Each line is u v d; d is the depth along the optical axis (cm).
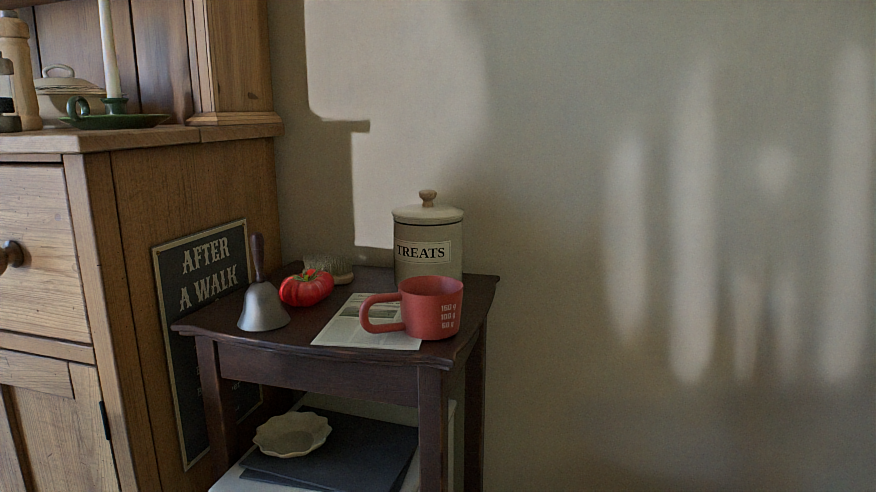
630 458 105.9
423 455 74.5
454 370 81.4
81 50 115.1
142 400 78.4
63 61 117.1
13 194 71.9
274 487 79.1
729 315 94.5
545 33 92.3
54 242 71.7
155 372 81.0
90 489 83.7
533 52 93.5
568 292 101.7
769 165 87.3
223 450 84.9
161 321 81.1
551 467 111.2
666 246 94.9
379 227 109.4
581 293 101.1
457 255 92.7
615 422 105.1
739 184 89.2
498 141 98.8
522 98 95.9
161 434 82.7
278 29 105.5
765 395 95.9
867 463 93.4
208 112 89.8
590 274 99.8
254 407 106.7
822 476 96.2
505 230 102.3
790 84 83.7
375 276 101.9
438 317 71.4
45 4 115.1
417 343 71.2
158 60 110.2
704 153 89.7
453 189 103.3
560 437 109.1
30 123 87.1
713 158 89.5
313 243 114.5
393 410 100.1
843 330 89.7
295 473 81.1
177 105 111.4
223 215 94.9
